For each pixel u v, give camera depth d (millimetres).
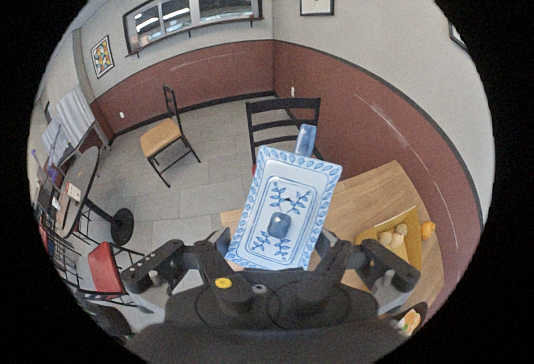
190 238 995
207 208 1179
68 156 815
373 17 337
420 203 335
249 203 120
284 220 88
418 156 407
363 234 282
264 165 123
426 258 180
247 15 1423
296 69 1431
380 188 415
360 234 295
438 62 142
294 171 116
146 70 1532
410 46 248
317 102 702
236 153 1589
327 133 1209
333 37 719
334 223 361
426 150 354
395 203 366
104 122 1686
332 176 110
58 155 734
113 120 1816
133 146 1805
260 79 2220
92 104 1262
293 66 1474
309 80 1255
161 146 1072
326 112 1144
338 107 971
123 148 1801
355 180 448
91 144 1630
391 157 589
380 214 353
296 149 128
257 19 1389
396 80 427
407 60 309
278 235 87
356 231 334
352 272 257
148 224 1036
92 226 848
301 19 944
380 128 634
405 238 261
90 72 918
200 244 82
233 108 2236
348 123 908
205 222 1094
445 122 219
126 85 1530
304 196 101
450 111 176
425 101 303
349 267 69
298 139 130
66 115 579
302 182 105
